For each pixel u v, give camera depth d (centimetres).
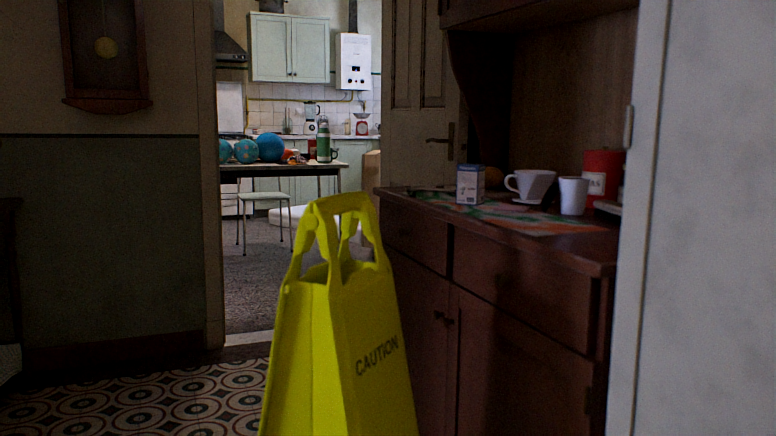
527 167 210.1
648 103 91.9
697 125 84.8
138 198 266.5
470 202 164.7
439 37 235.4
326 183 666.9
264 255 478.2
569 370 113.0
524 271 125.1
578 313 109.6
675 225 89.1
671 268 90.2
